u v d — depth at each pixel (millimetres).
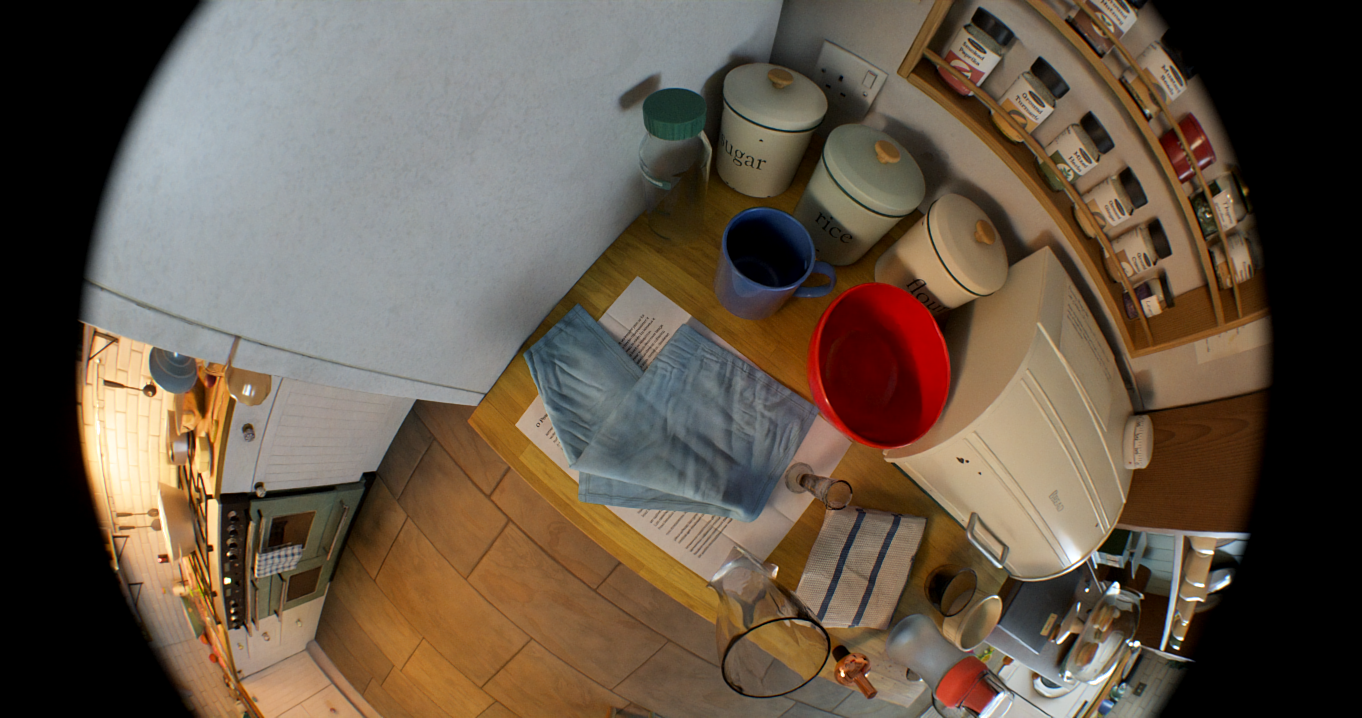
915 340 297
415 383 234
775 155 308
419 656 1024
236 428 392
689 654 1078
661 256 374
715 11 194
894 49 221
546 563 1148
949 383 282
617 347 351
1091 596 287
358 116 79
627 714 1010
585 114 202
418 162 126
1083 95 84
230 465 375
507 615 1100
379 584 1094
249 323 76
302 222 85
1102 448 164
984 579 298
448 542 1153
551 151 205
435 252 179
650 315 361
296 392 597
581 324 360
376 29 54
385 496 1179
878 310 308
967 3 111
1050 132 150
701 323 360
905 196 240
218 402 344
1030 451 196
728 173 368
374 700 901
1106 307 204
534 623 1097
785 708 1003
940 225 239
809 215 329
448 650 1047
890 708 957
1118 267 134
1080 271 221
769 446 336
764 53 304
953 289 258
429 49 83
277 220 71
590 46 153
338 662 937
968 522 259
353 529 1140
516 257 256
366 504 1168
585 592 1129
